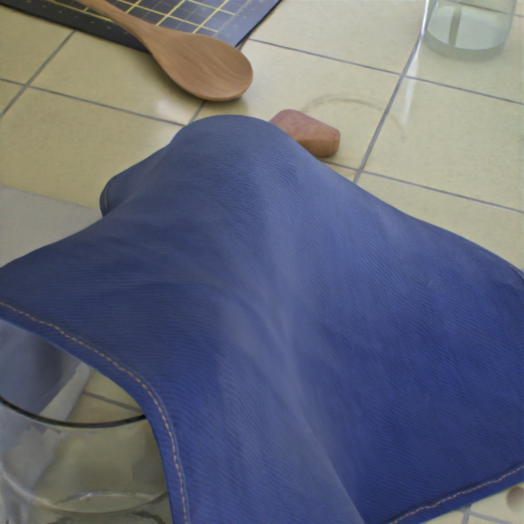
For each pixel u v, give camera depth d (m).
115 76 0.752
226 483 0.382
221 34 0.790
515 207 0.681
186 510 0.365
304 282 0.499
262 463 0.404
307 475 0.431
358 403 0.532
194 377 0.370
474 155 0.714
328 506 0.430
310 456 0.444
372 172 0.696
